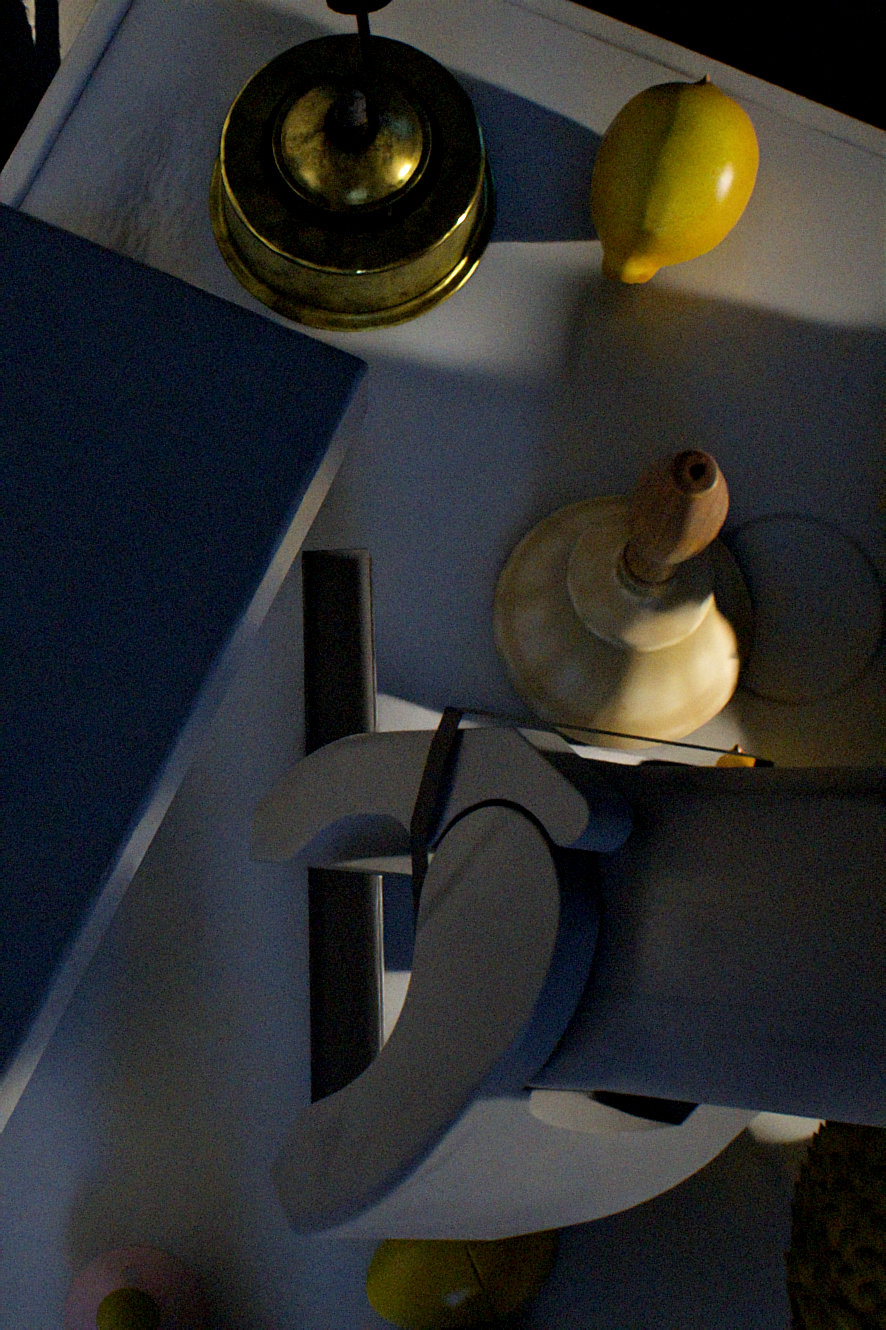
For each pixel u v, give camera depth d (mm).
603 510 751
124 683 288
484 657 757
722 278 781
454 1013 459
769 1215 696
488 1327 699
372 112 753
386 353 790
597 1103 480
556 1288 699
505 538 767
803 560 751
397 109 757
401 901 739
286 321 798
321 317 793
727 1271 693
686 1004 420
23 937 281
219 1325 710
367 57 771
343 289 771
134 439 296
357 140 751
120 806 284
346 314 790
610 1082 443
